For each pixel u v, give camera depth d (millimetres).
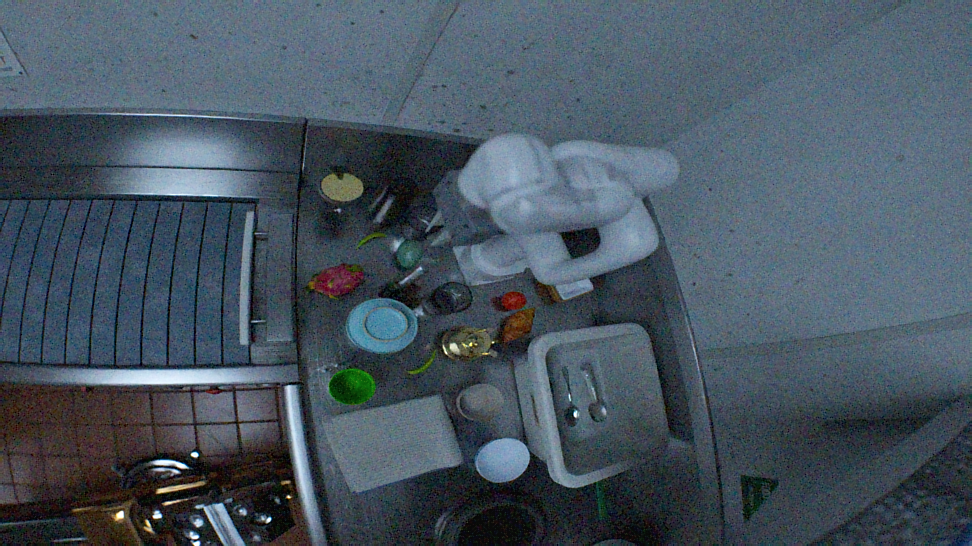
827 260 538
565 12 437
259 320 634
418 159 787
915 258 409
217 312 628
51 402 910
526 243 700
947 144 350
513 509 795
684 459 726
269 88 520
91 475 868
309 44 444
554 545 703
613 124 750
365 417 667
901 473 215
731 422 668
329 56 476
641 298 891
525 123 724
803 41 472
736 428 655
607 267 562
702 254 770
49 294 488
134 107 478
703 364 749
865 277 479
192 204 676
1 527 427
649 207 886
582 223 372
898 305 429
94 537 547
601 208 359
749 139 659
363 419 664
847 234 507
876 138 447
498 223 352
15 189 482
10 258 465
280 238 691
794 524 205
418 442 688
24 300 461
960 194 344
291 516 826
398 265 843
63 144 485
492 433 772
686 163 800
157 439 1052
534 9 430
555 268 653
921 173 393
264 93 529
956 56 299
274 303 642
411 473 656
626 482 851
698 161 771
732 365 688
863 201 480
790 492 303
